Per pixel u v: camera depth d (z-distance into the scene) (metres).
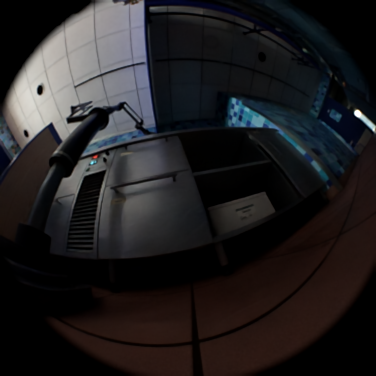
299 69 1.371
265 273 0.194
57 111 1.066
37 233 0.099
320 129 1.392
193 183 0.530
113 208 0.436
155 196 0.483
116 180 0.535
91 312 0.074
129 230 0.383
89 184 0.562
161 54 1.167
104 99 1.440
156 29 0.765
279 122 0.999
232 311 0.094
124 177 0.548
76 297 0.080
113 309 0.117
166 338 0.051
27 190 0.439
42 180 0.697
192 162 1.051
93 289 0.246
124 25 0.526
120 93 1.486
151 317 0.107
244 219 0.529
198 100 2.025
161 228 0.398
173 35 0.921
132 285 0.451
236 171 0.667
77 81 0.925
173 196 0.486
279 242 0.518
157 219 0.419
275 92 2.019
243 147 0.994
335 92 1.758
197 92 1.886
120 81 1.320
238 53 1.285
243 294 0.138
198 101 2.042
